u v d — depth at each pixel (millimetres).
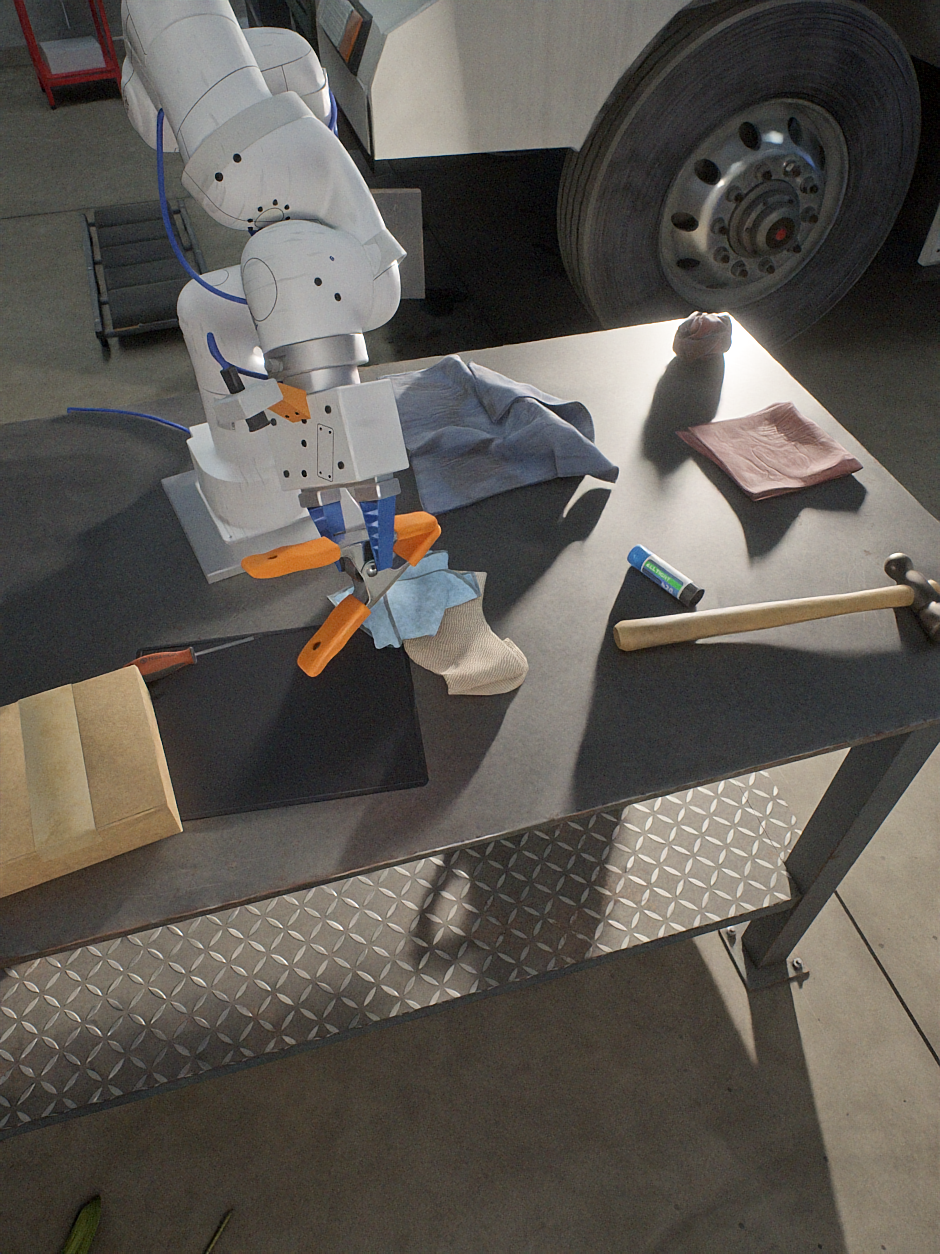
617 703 862
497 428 1178
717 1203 1296
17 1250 1260
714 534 1033
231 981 1230
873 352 2955
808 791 1782
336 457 636
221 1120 1376
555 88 2020
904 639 918
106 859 750
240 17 5488
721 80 2165
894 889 1635
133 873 741
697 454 1141
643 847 1369
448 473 1113
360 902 1310
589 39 1964
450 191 3921
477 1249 1260
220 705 861
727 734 836
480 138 2054
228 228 3665
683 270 2579
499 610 950
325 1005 1207
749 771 814
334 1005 1207
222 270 859
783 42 2141
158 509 1070
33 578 988
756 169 2323
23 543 1029
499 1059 1436
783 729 840
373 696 868
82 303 3223
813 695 868
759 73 2181
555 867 1347
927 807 1754
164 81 618
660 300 2588
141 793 735
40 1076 1146
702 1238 1267
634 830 1390
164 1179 1321
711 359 1302
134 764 755
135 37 626
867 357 2933
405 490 1093
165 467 1128
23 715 792
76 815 720
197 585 979
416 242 2213
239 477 969
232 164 605
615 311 2571
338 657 903
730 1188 1309
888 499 1076
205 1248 1262
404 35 1859
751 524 1045
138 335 3059
